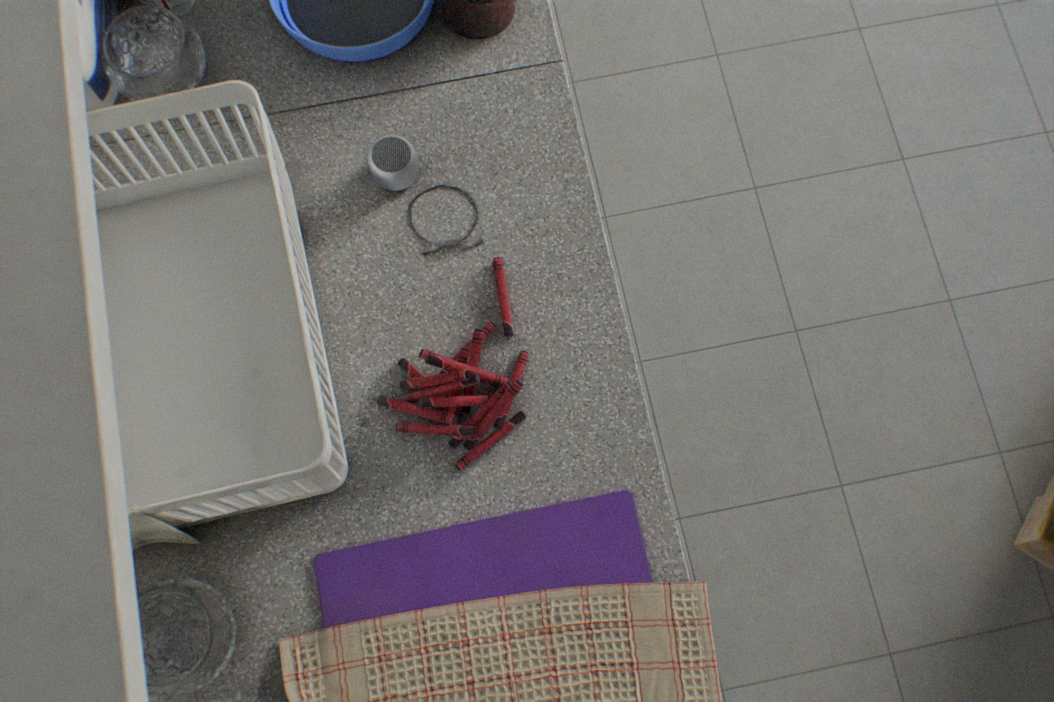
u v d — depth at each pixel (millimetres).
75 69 516
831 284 1997
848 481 1897
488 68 1110
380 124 1092
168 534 931
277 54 1114
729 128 2085
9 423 457
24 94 499
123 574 447
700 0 2163
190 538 955
